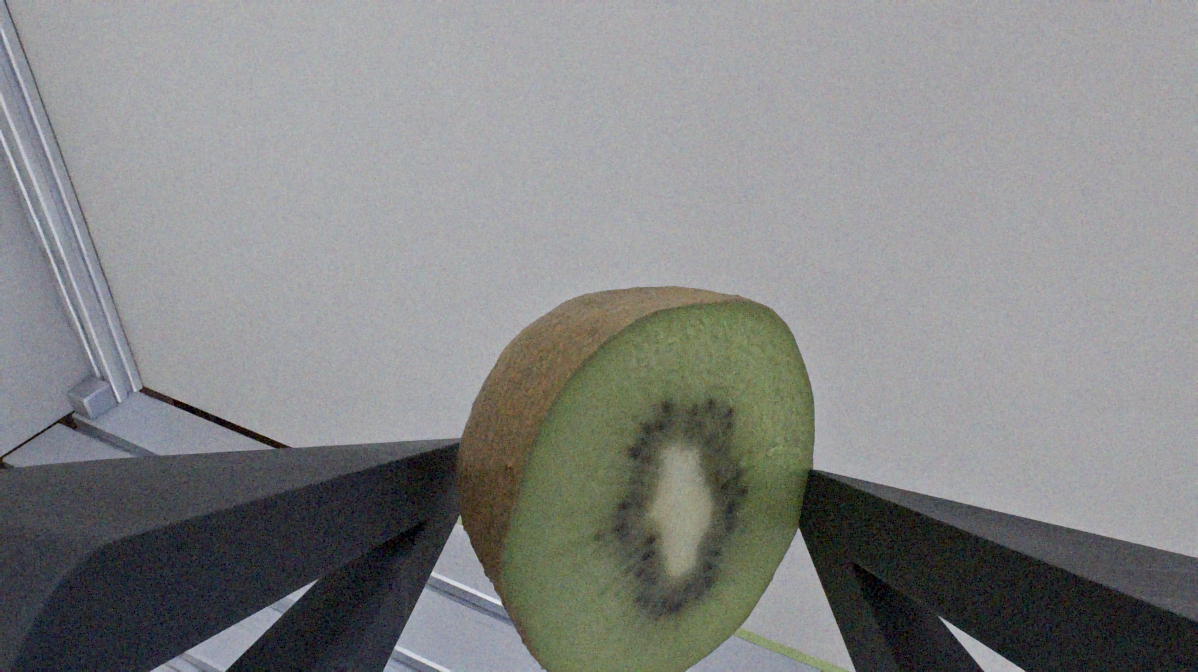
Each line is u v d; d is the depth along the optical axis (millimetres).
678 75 245
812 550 106
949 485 288
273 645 78
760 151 247
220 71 321
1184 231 212
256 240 371
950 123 220
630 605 96
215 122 339
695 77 243
